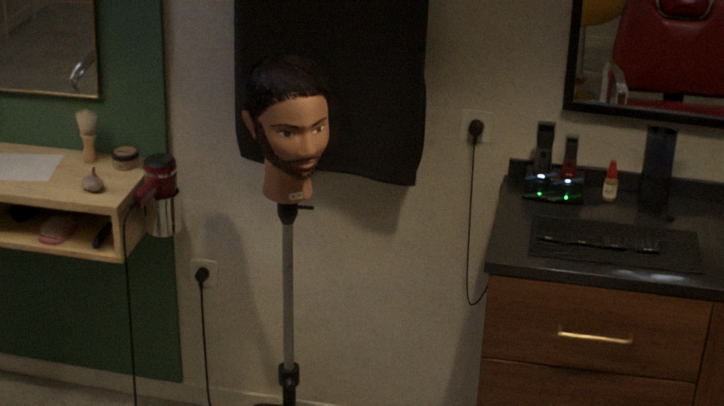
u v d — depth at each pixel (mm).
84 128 3044
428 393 3333
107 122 3102
